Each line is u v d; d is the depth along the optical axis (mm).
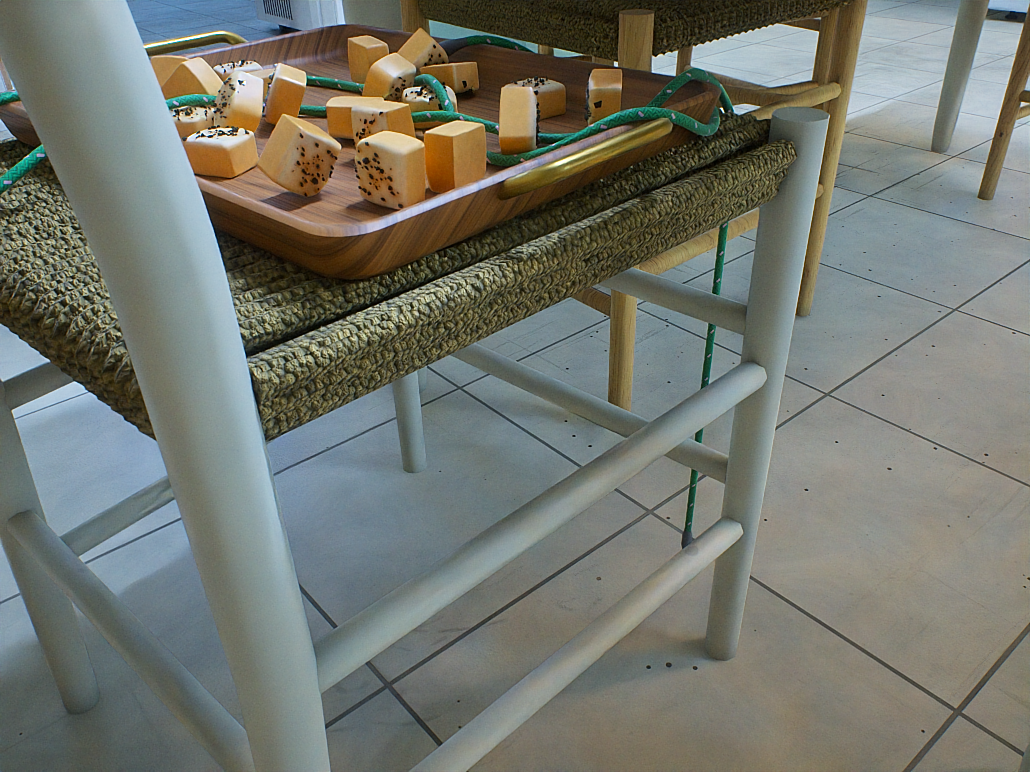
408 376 905
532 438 1023
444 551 867
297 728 371
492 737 511
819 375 1121
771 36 2897
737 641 737
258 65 577
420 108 495
